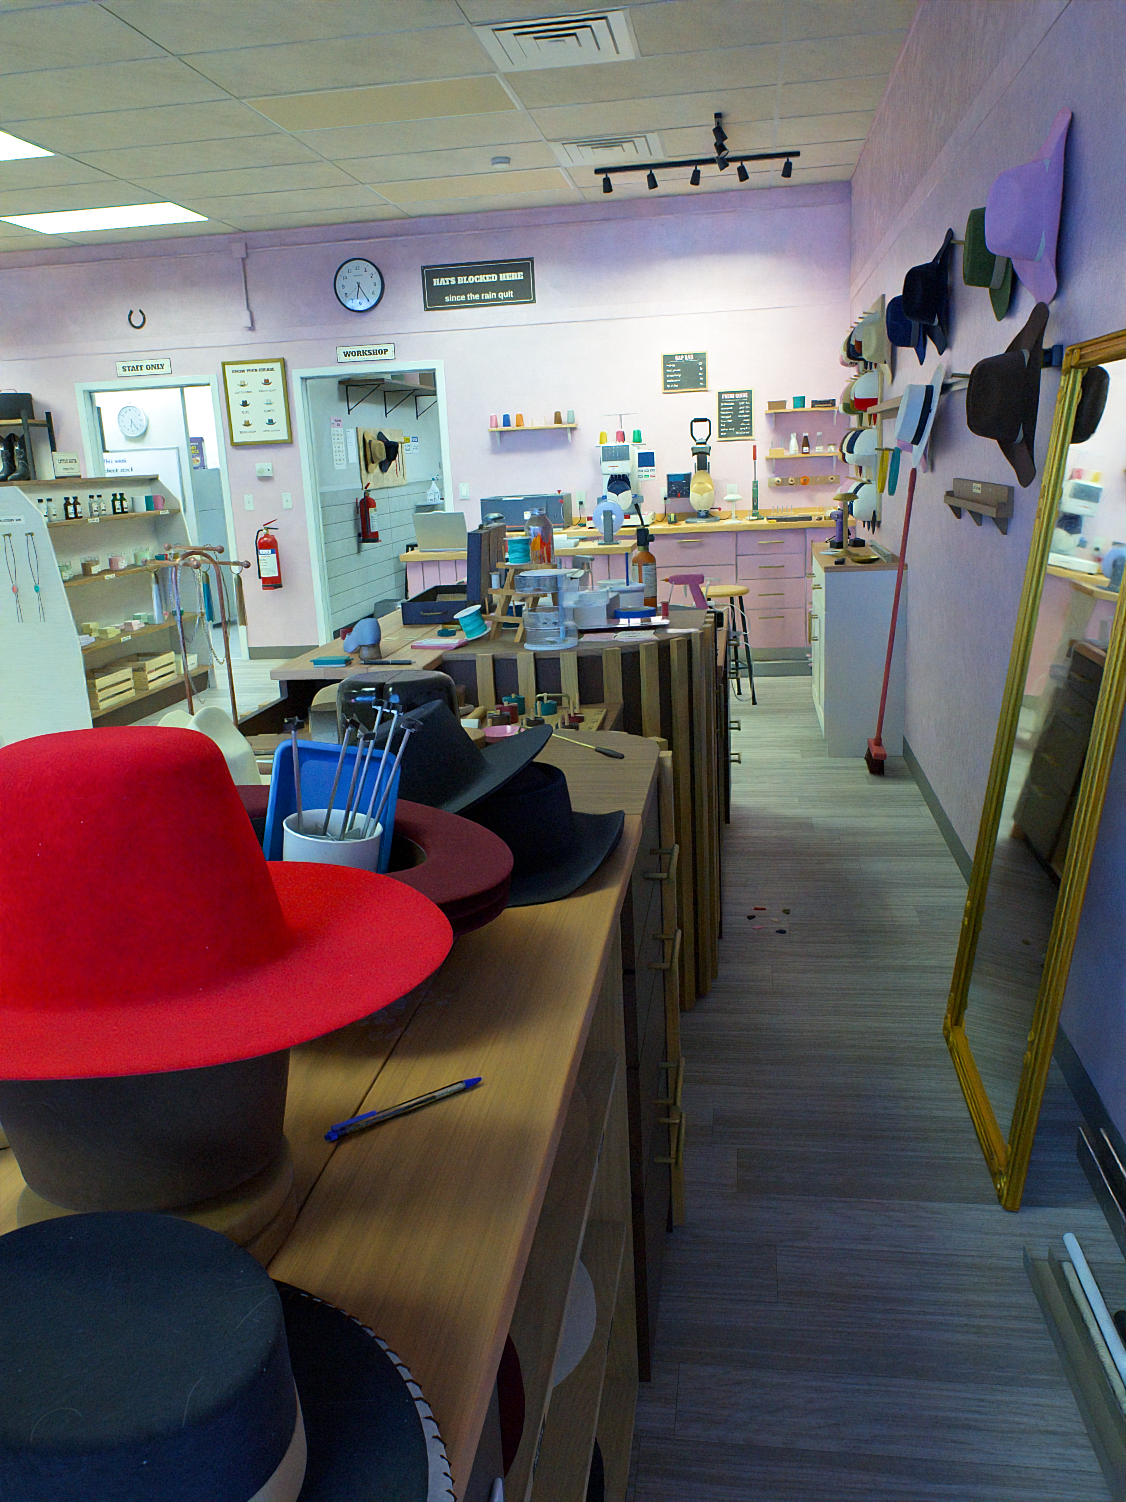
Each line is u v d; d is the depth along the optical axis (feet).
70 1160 2.344
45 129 18.586
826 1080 8.874
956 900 12.173
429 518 21.646
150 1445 1.578
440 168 22.348
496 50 15.964
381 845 4.048
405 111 18.579
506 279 26.739
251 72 16.410
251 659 29.929
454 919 3.624
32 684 21.236
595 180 23.981
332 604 31.798
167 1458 1.591
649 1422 5.836
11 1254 1.874
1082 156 8.028
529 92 17.952
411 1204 2.696
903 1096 8.606
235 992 2.216
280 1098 2.517
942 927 11.524
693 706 9.701
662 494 27.401
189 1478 1.613
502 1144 2.913
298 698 8.984
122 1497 1.579
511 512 26.325
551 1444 4.263
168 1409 1.614
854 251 24.577
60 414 29.113
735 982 10.570
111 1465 1.566
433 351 27.400
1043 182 8.452
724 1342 6.332
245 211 25.205
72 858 2.193
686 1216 7.386
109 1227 1.944
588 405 27.178
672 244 26.048
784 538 25.287
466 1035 3.473
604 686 9.056
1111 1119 7.613
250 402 28.271
